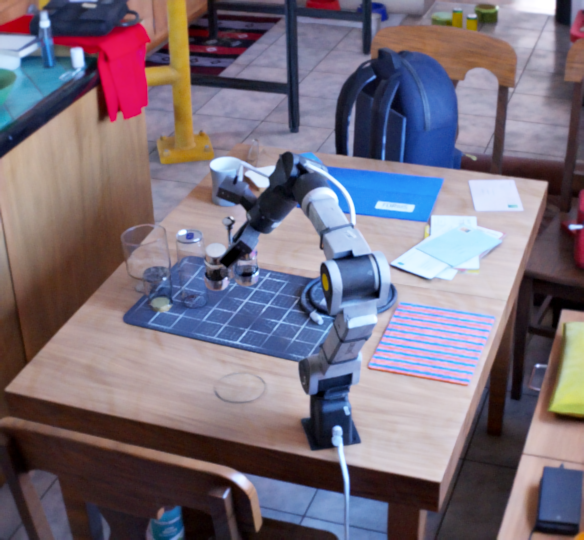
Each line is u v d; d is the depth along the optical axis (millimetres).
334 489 1955
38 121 2909
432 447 1947
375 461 1919
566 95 5390
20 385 2133
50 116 2963
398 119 2971
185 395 2097
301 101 5370
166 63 5887
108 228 3415
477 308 2333
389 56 3018
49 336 3160
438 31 3186
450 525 2842
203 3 6485
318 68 5763
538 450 2377
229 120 5189
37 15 3272
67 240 3183
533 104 5290
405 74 2952
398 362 2166
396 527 2025
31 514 1749
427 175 2889
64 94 3018
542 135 4968
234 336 2261
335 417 1924
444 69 3015
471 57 3169
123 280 2468
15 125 2822
